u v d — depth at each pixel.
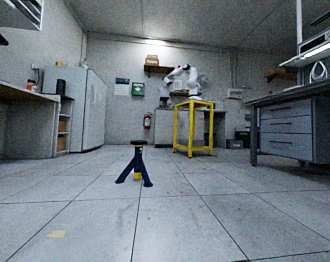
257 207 0.509
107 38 2.551
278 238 0.361
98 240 0.339
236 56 2.947
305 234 0.378
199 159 1.355
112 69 2.556
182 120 2.184
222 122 2.404
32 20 1.032
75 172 0.854
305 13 2.034
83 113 1.516
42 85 1.535
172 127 2.155
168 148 2.129
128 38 2.628
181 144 1.652
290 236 0.369
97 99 1.757
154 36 2.622
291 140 0.876
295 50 2.940
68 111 1.462
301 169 1.077
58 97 1.266
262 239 0.356
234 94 2.817
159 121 2.129
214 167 1.065
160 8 2.017
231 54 2.894
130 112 2.566
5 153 1.155
